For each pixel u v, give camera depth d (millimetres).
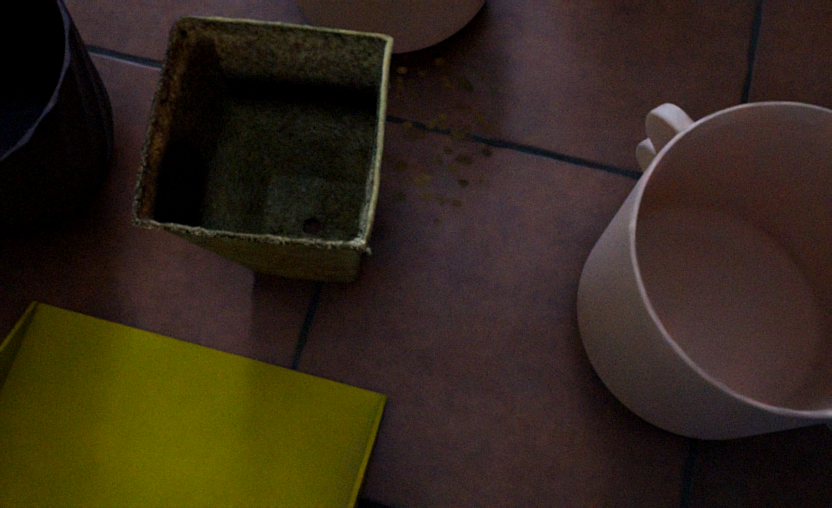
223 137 448
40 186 441
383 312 502
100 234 523
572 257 510
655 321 341
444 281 507
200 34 401
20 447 479
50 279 514
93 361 495
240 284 510
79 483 472
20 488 472
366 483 471
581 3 568
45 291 512
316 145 487
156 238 521
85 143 458
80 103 435
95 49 566
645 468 469
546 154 533
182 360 494
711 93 544
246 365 493
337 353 495
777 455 470
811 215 442
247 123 470
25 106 546
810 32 556
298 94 439
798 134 389
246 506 466
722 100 542
